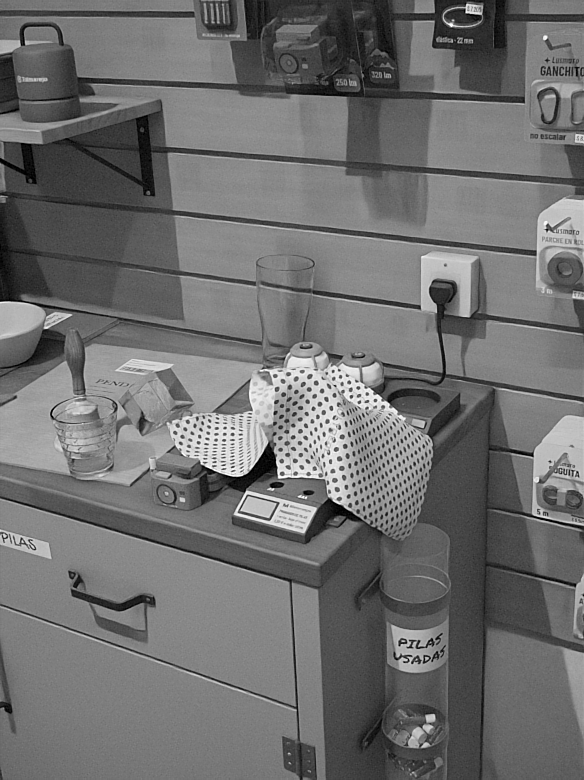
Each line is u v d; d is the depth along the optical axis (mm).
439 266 1522
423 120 1493
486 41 1349
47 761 1587
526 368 1552
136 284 1859
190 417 1401
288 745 1311
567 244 1337
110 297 1900
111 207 1841
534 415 1573
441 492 1480
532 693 1782
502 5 1360
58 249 1920
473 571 1656
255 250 1711
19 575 1458
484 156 1468
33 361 1750
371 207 1582
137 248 1829
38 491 1368
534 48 1260
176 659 1360
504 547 1681
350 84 1396
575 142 1281
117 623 1392
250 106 1621
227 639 1300
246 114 1629
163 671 1381
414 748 1349
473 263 1507
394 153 1533
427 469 1391
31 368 1723
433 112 1482
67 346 1404
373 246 1603
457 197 1509
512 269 1508
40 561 1424
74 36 1735
